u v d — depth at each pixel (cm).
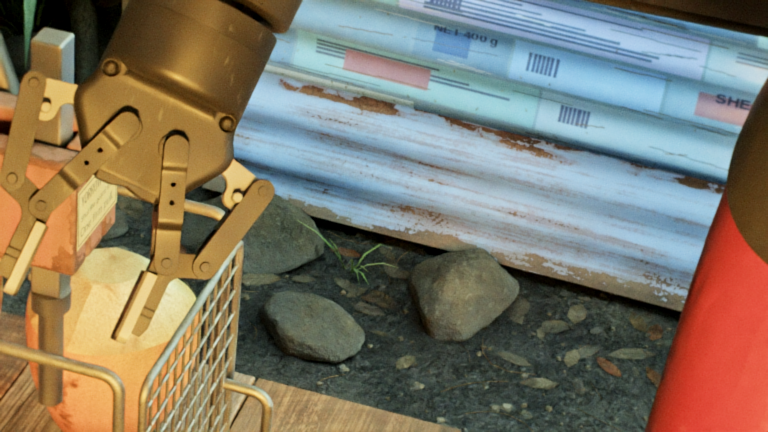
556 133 318.1
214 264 86.9
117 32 86.1
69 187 85.4
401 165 327.3
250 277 317.8
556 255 323.7
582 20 308.9
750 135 61.1
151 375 104.4
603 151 317.5
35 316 142.1
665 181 315.3
